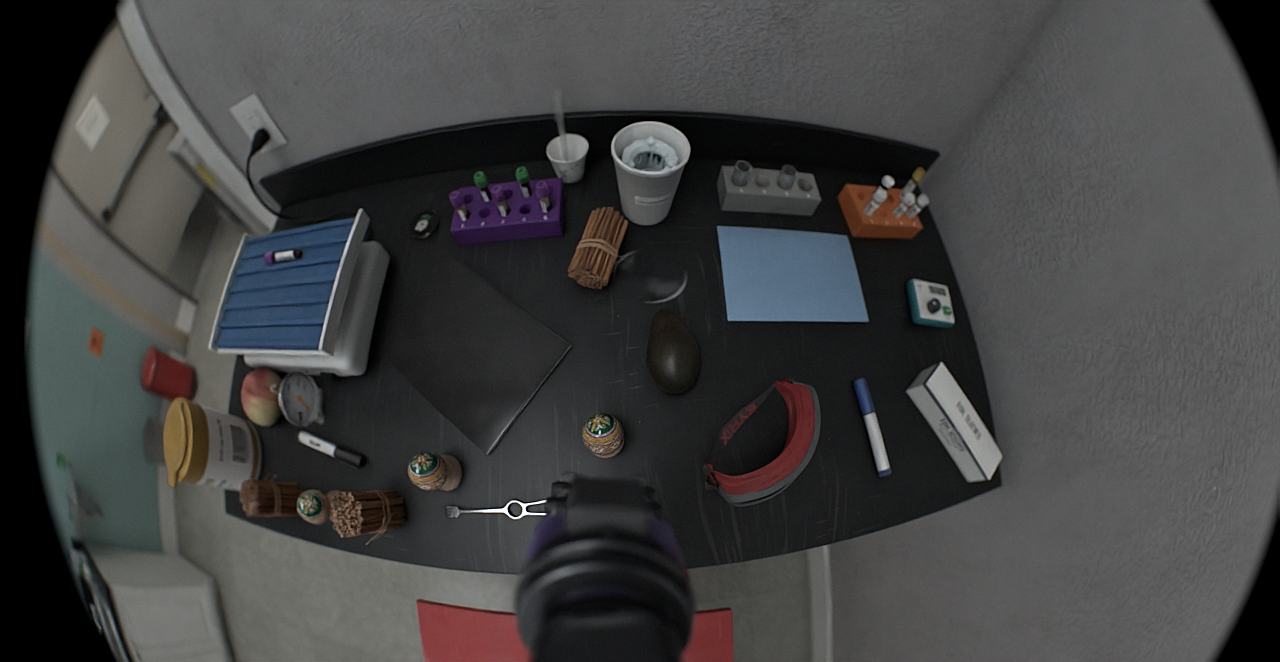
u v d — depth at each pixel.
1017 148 0.430
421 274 0.511
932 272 0.599
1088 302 0.340
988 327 0.558
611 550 0.128
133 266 0.662
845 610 0.972
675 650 0.097
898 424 0.499
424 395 0.445
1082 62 0.238
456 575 1.112
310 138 0.431
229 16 0.156
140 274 0.732
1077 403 0.360
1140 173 0.207
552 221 0.514
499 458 0.440
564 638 0.094
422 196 0.558
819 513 0.450
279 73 0.295
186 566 0.695
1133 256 0.249
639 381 0.489
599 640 0.095
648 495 0.241
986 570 0.492
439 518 0.405
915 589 0.686
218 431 0.296
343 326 0.412
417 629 1.008
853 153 0.613
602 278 0.491
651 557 0.128
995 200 0.507
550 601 0.113
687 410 0.482
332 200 0.545
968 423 0.455
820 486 0.462
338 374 0.425
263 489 0.299
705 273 0.550
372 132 0.471
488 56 0.408
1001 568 0.457
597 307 0.518
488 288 0.502
